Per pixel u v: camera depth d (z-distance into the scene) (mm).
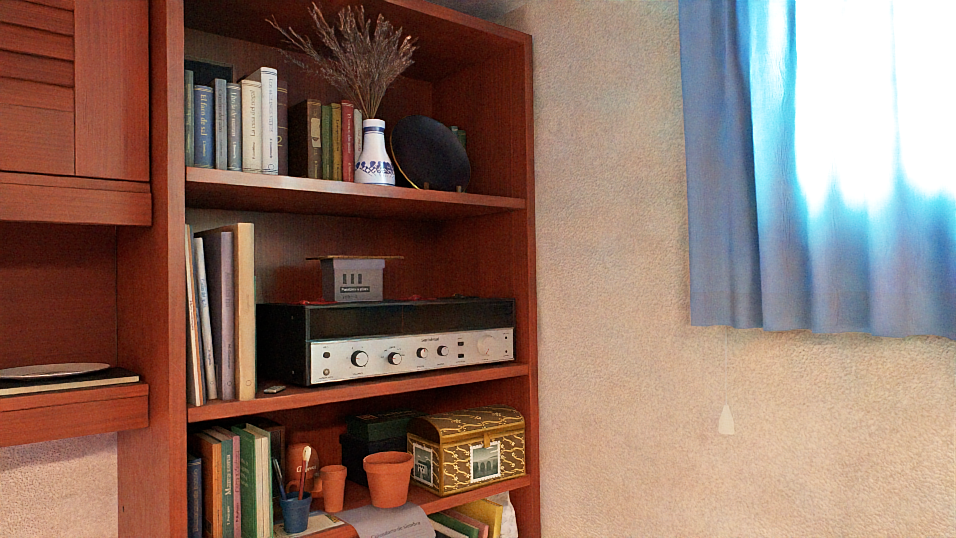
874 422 1065
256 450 1197
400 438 1579
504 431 1661
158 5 1133
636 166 1428
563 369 1595
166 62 1094
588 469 1534
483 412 1578
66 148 1080
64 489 1336
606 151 1492
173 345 1090
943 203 942
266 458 1209
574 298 1567
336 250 1726
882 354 1056
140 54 1154
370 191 1343
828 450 1120
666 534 1369
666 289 1369
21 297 1288
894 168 948
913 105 971
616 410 1470
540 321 1656
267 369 1418
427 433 1493
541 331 1653
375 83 1385
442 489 1451
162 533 1114
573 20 1570
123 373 1208
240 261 1179
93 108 1105
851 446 1092
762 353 1210
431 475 1479
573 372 1570
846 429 1098
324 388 1293
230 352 1185
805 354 1150
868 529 1072
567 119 1585
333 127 1518
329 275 1507
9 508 1277
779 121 1095
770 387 1198
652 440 1396
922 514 1013
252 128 1207
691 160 1205
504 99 1689
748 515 1231
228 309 1184
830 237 1033
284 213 1637
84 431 1111
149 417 1182
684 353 1336
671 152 1360
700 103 1196
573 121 1570
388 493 1379
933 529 1002
